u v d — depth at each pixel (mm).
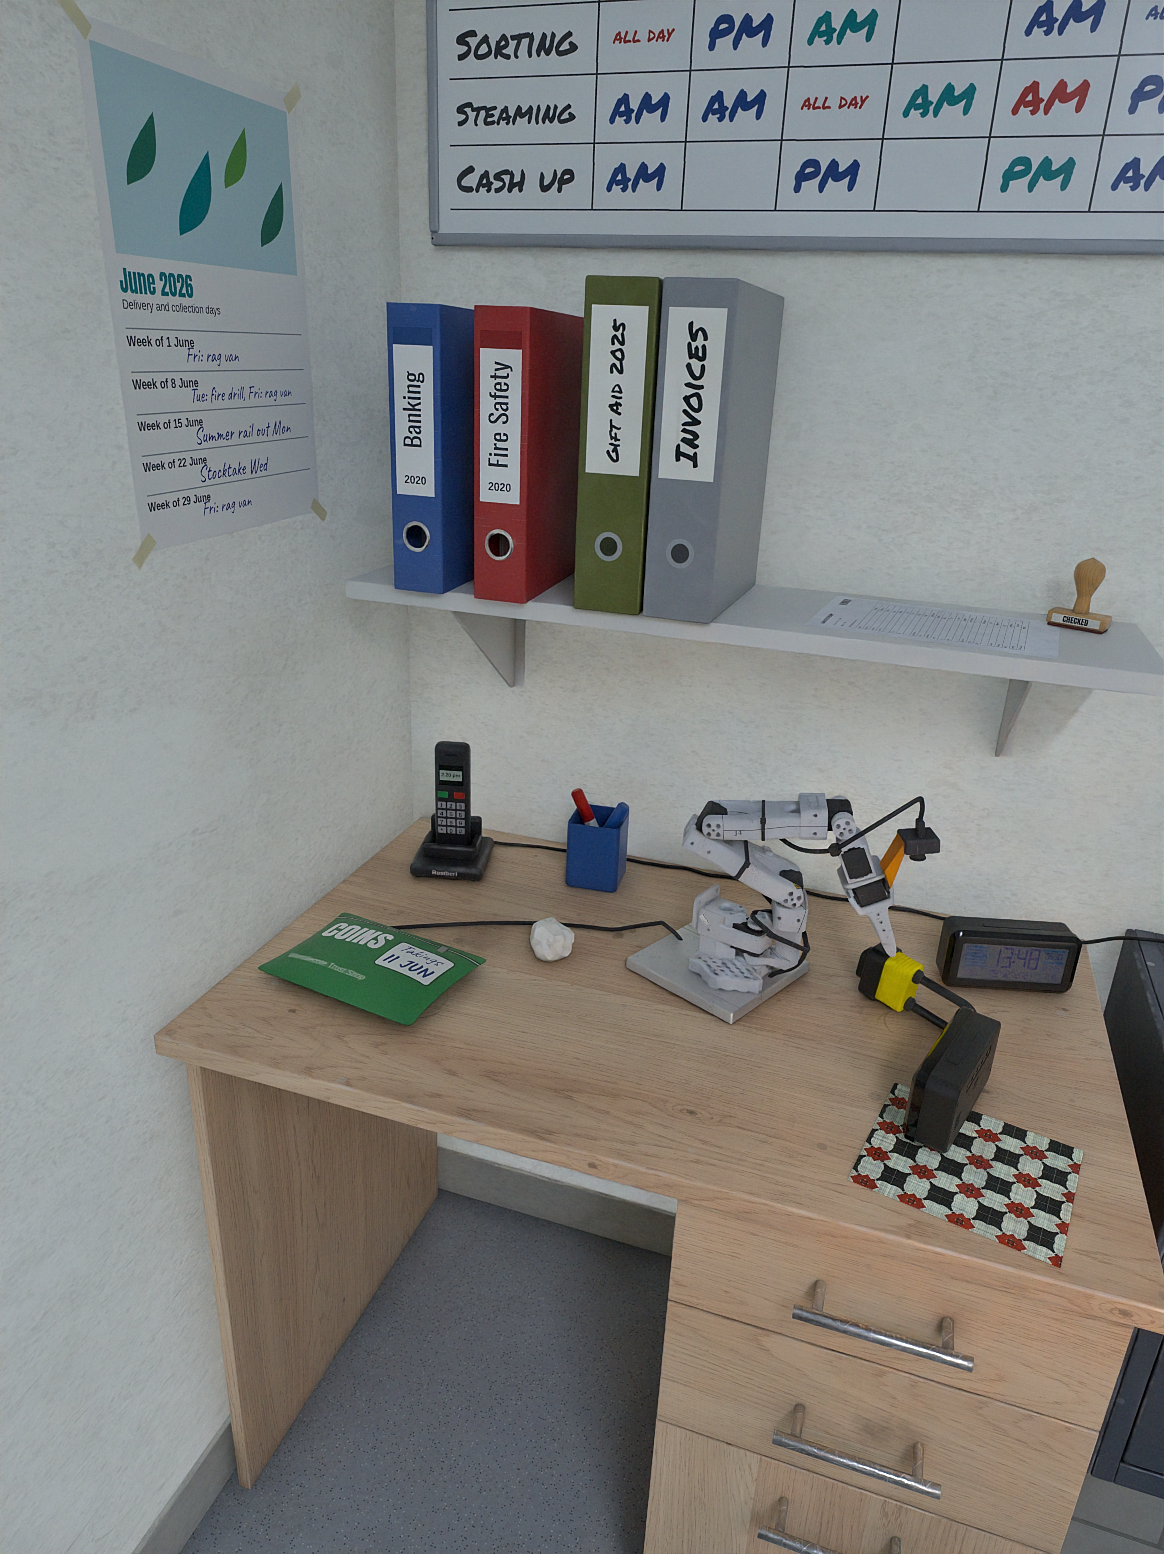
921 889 1367
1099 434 1123
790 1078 1029
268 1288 1302
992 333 1123
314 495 1200
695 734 1394
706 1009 1126
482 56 1178
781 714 1346
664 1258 1716
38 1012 918
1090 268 1075
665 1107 981
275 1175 1275
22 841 871
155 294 917
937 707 1279
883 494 1214
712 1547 1091
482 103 1196
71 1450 1054
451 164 1230
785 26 1076
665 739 1410
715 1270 958
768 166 1125
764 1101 995
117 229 865
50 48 779
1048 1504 927
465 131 1212
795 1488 1022
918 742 1301
